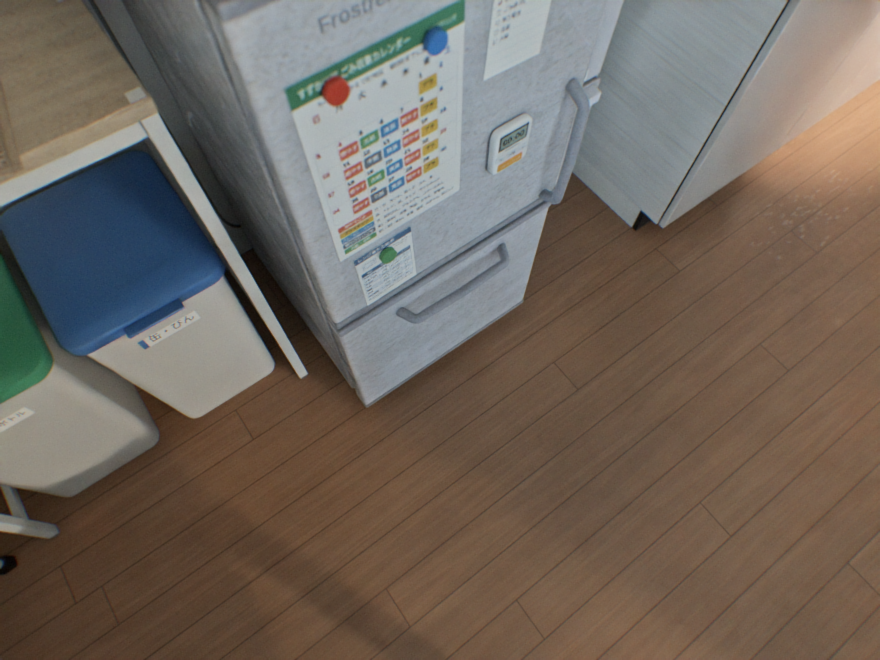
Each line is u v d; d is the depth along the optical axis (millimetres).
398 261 893
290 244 835
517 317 1487
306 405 1384
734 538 1257
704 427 1363
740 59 1077
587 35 751
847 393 1400
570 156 892
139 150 1150
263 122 541
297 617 1189
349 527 1264
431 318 1155
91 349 935
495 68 684
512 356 1440
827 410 1381
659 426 1363
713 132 1215
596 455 1333
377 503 1286
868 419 1372
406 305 1036
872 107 1800
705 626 1184
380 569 1228
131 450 1288
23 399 943
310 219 687
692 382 1411
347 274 833
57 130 616
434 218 864
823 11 1036
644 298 1511
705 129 1226
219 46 523
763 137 1431
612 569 1229
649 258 1564
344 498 1291
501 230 1050
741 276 1540
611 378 1415
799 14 979
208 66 593
